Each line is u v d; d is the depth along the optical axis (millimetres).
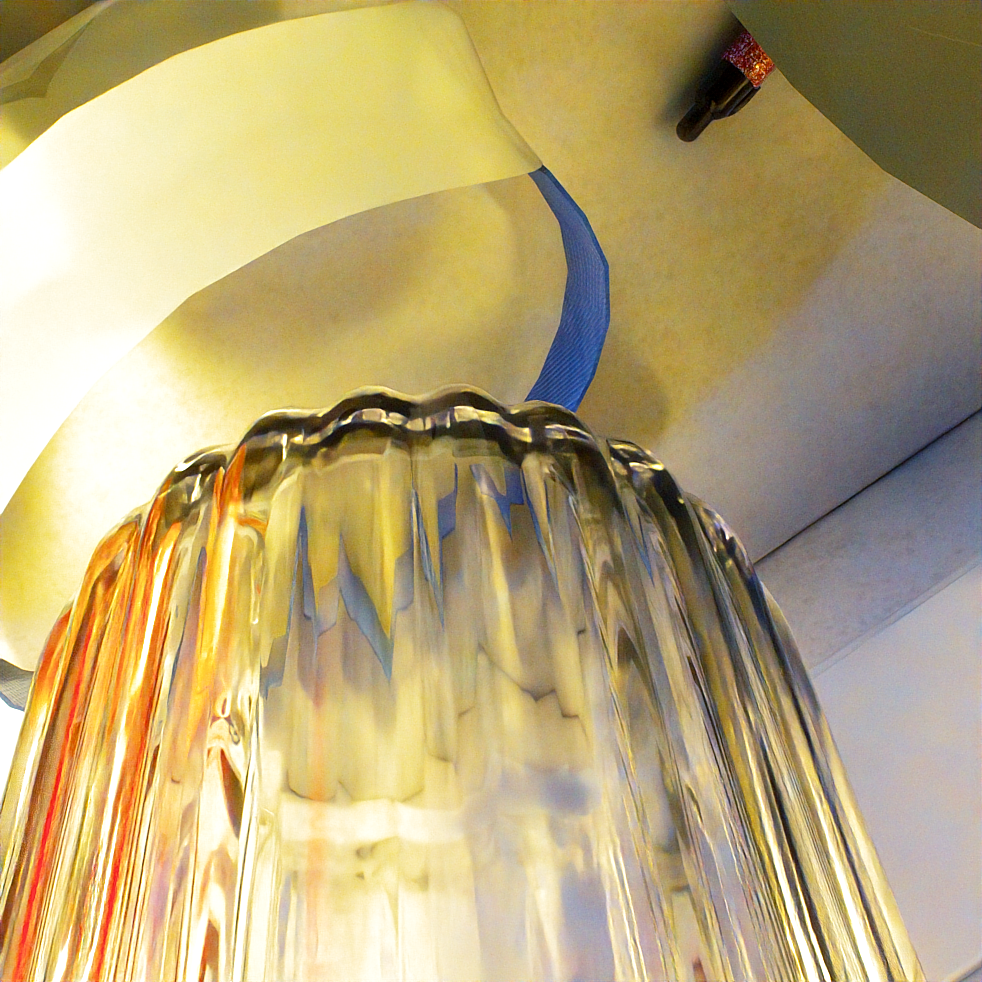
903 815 383
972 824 374
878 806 387
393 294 451
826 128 480
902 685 410
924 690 407
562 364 456
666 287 480
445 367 464
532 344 471
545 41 441
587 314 442
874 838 381
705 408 499
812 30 311
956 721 396
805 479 521
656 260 475
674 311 483
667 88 458
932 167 301
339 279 444
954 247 510
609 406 487
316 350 449
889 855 376
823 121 479
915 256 506
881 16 287
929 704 403
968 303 519
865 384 516
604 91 452
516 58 440
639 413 491
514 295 464
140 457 442
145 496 446
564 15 440
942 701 402
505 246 457
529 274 463
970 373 529
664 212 471
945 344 522
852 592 504
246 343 441
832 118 324
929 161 300
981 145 282
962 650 411
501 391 473
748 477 513
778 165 478
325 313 446
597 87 450
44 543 441
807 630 500
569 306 450
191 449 446
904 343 516
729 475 510
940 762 389
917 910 363
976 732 391
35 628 448
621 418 490
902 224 500
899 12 281
